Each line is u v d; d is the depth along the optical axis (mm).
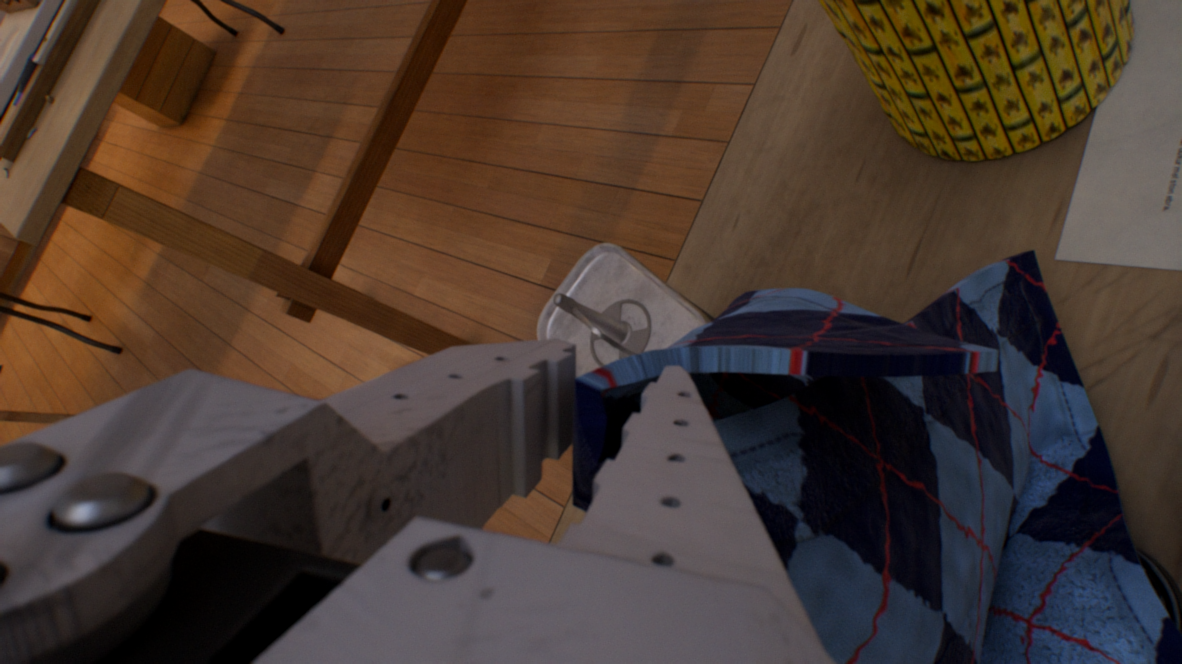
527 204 1815
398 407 91
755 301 205
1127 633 208
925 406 199
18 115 1272
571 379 118
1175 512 241
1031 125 295
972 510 197
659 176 1579
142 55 3477
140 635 52
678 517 72
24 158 1241
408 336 1601
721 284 378
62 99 1216
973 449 210
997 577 246
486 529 1536
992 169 314
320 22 3012
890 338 155
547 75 1945
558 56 1945
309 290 1429
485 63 2149
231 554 60
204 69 3671
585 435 105
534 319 1662
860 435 166
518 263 1760
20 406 3684
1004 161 313
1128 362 262
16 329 4202
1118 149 287
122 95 3477
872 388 181
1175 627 203
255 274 1353
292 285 1404
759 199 382
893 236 331
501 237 1832
